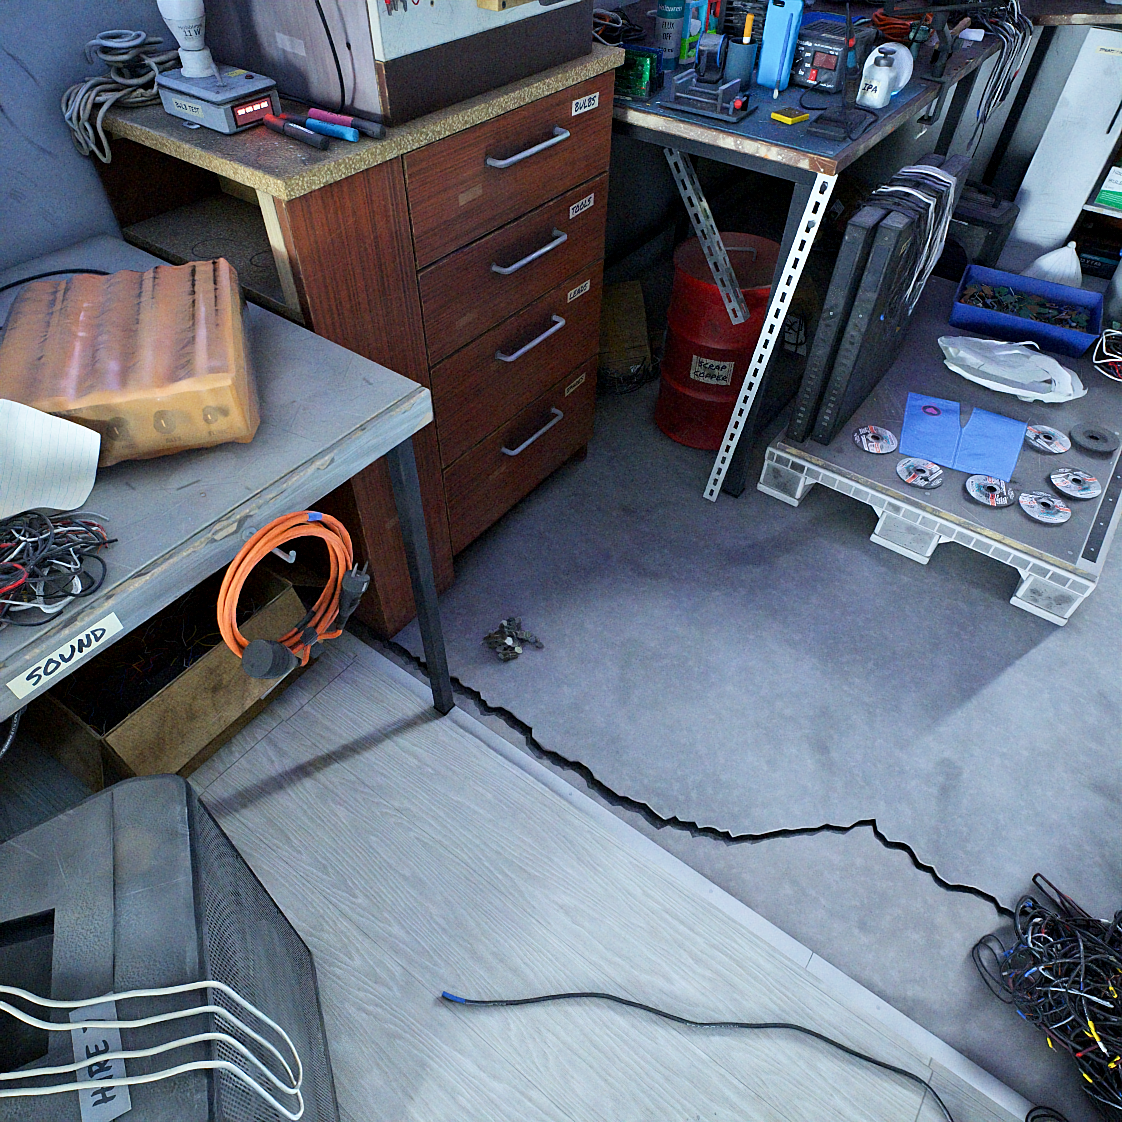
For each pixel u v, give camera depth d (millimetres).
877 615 1815
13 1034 705
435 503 1640
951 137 2247
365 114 1147
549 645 1739
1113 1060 1148
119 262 1257
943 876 1398
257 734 1572
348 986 1260
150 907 736
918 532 1881
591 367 1932
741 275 1905
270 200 1039
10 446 832
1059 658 1739
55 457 861
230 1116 682
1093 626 1804
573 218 1581
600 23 1915
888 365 2169
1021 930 1306
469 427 1615
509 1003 1242
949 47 1690
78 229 1299
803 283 2612
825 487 2122
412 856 1407
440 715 1610
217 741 1530
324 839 1426
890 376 2199
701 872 1400
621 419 2317
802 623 1795
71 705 1560
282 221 1052
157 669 1565
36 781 1494
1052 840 1450
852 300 1721
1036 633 1787
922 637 1773
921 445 1981
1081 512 1823
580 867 1399
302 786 1497
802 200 1518
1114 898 1379
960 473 1912
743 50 1602
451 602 1819
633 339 2307
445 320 1400
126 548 823
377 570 1578
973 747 1581
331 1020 1227
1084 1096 1178
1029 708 1647
